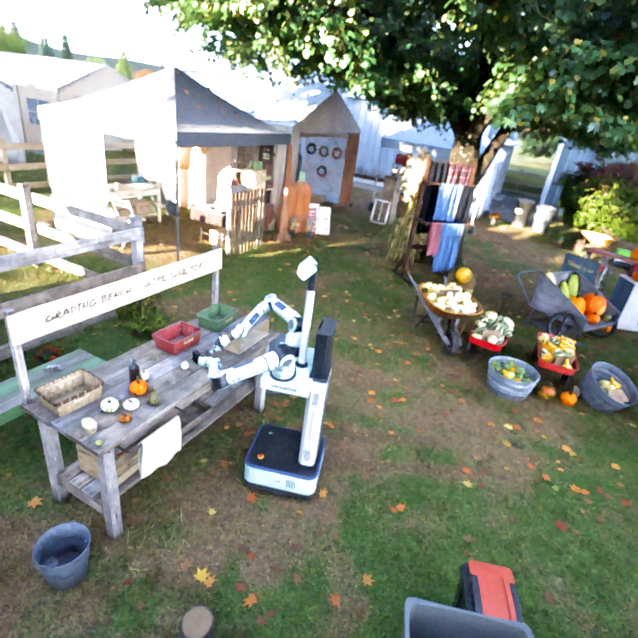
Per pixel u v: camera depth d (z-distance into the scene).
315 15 5.522
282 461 3.216
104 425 2.529
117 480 2.808
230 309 3.882
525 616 2.661
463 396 4.756
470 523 3.241
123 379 2.940
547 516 3.386
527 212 13.443
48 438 2.714
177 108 6.628
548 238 12.772
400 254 8.569
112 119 6.506
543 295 6.393
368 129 18.340
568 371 4.924
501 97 5.374
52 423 2.490
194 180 10.883
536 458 3.982
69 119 6.897
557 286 6.730
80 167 7.153
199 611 2.231
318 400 2.924
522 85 5.634
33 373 3.510
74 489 2.809
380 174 18.752
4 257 3.909
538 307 6.485
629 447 4.303
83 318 2.740
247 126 7.706
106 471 2.502
